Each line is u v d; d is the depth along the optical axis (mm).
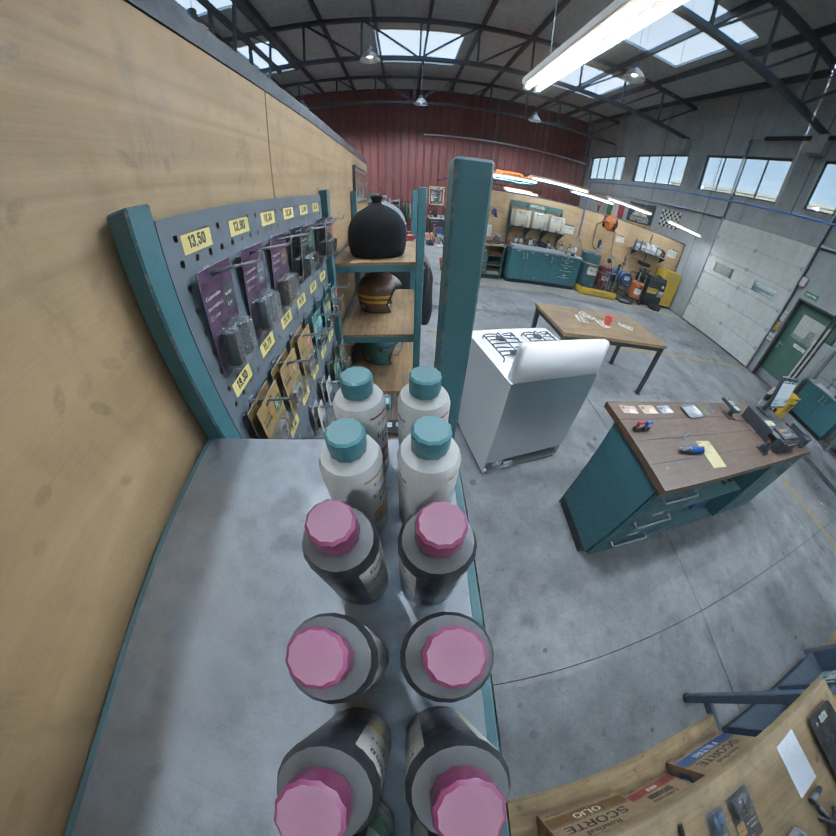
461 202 202
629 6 265
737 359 4664
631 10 266
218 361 405
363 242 1084
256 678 170
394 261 1116
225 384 429
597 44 458
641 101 4641
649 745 708
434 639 111
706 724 616
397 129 8506
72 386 156
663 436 1269
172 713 124
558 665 1166
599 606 1405
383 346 1684
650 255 6122
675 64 2607
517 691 1080
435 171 9895
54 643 94
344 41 3867
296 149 597
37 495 115
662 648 1113
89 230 145
